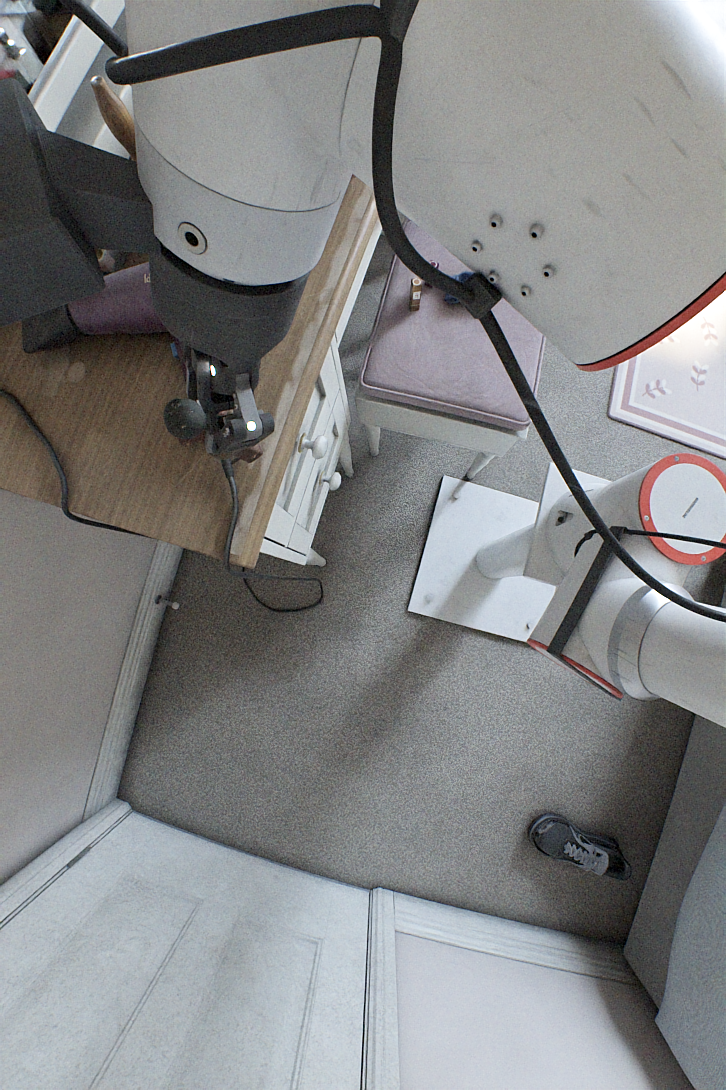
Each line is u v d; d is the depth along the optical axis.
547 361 1.240
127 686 1.079
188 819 1.135
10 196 0.105
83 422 0.448
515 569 0.875
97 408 0.449
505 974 0.919
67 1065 0.523
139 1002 0.645
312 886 1.067
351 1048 0.667
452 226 0.105
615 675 0.354
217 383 0.226
